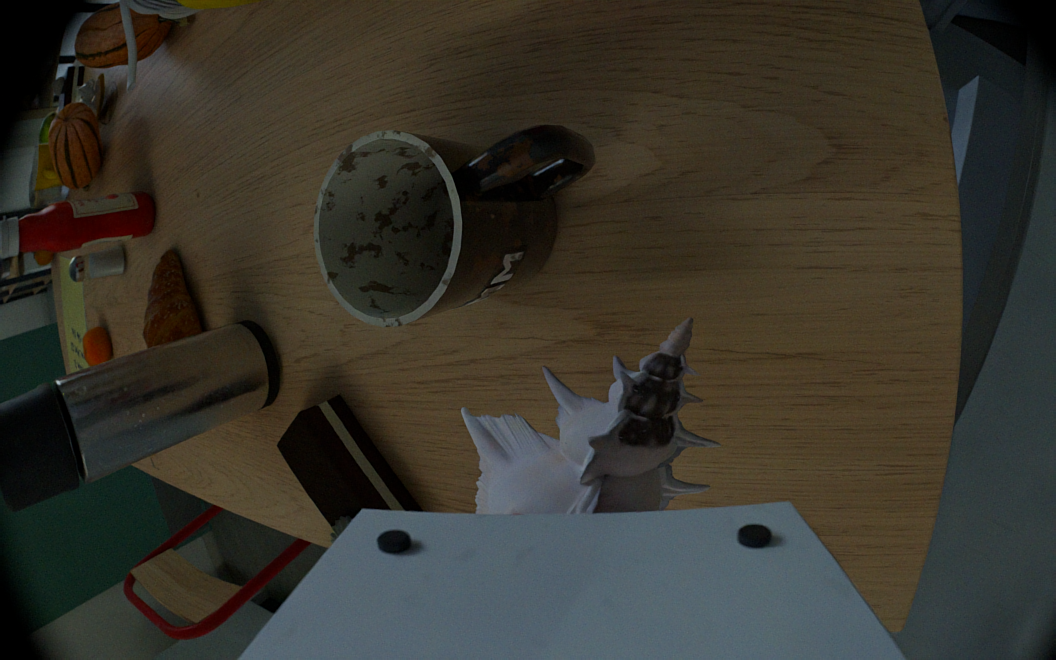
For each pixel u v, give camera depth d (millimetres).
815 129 209
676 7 217
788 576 71
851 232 215
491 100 270
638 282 265
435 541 90
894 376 221
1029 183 200
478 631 65
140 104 436
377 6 282
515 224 228
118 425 257
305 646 58
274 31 322
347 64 302
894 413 225
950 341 204
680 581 74
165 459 569
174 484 575
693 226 246
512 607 70
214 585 728
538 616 68
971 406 244
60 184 543
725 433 265
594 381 288
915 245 202
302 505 434
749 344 249
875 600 248
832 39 190
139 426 273
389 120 299
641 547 85
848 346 228
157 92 414
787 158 219
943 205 190
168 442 306
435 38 273
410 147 222
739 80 217
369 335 346
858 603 61
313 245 350
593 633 64
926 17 512
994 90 452
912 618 284
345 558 82
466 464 339
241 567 2069
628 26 230
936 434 216
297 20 311
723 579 73
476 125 278
